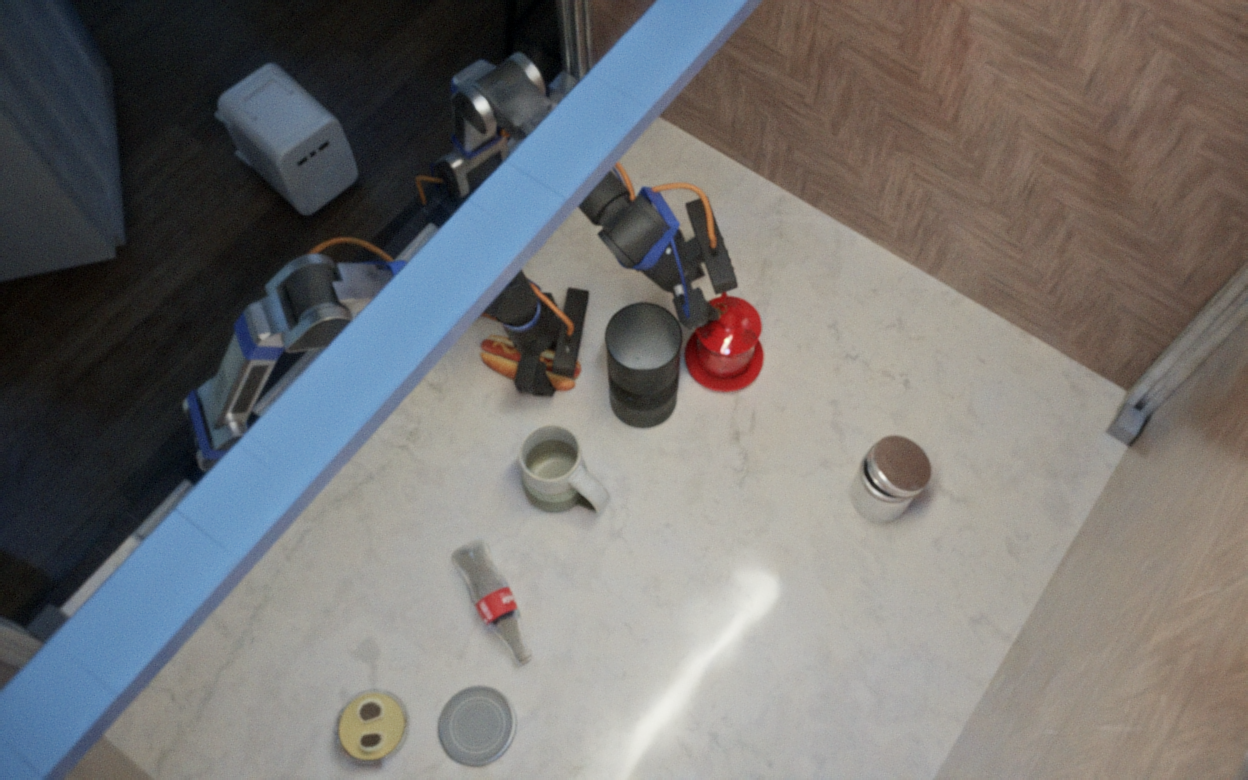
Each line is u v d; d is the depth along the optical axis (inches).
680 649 60.55
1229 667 26.98
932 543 63.19
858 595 61.90
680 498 64.13
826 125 65.43
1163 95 49.72
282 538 62.87
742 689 59.70
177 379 99.04
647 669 60.08
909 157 63.15
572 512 63.71
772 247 71.20
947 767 56.07
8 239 95.32
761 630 61.03
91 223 96.79
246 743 58.27
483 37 115.58
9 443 96.33
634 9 68.12
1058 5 49.48
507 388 66.89
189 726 58.59
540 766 57.96
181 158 108.86
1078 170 56.16
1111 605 43.52
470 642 60.58
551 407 66.40
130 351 100.13
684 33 21.86
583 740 58.52
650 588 61.93
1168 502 45.36
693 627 61.05
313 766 57.83
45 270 100.13
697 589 61.93
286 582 61.83
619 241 52.12
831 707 59.37
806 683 59.87
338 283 52.34
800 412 66.45
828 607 61.60
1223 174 50.99
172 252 104.45
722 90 68.93
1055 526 63.69
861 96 61.72
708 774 57.89
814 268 70.59
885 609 61.59
